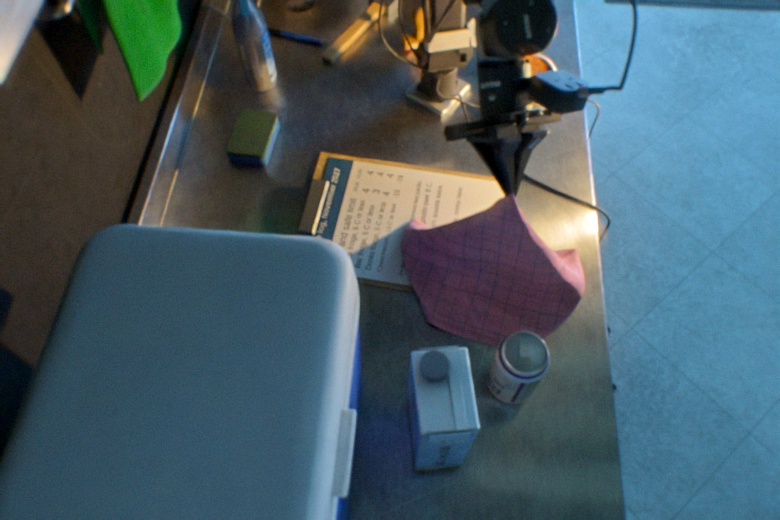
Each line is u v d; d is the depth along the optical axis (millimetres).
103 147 847
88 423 485
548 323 884
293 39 1178
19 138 669
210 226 974
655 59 2390
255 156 1003
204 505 454
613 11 2525
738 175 2117
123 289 542
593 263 935
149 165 959
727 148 2174
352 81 1123
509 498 773
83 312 531
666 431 1697
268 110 1091
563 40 1169
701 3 2536
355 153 1042
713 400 1738
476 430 619
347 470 504
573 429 814
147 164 960
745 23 2483
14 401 692
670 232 2008
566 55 1150
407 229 939
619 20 2499
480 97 690
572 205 986
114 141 876
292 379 500
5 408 677
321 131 1066
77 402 493
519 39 596
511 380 748
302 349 513
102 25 823
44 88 707
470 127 673
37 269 717
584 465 791
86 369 506
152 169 955
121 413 488
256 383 499
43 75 704
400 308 901
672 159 2153
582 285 877
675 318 1861
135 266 553
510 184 709
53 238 745
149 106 980
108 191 869
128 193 930
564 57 1147
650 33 2461
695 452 1669
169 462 470
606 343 872
